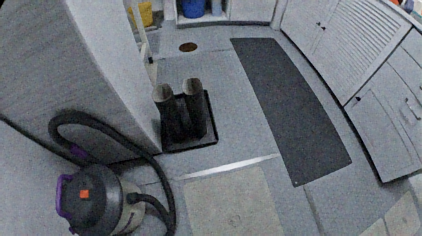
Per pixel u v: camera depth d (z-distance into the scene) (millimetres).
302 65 1398
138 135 611
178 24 1428
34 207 275
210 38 1427
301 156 941
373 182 917
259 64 1300
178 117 715
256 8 1442
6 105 187
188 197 753
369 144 942
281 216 766
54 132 307
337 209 808
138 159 802
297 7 1258
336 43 1010
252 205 776
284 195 821
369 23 697
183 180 791
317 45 1210
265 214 761
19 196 223
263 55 1376
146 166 792
